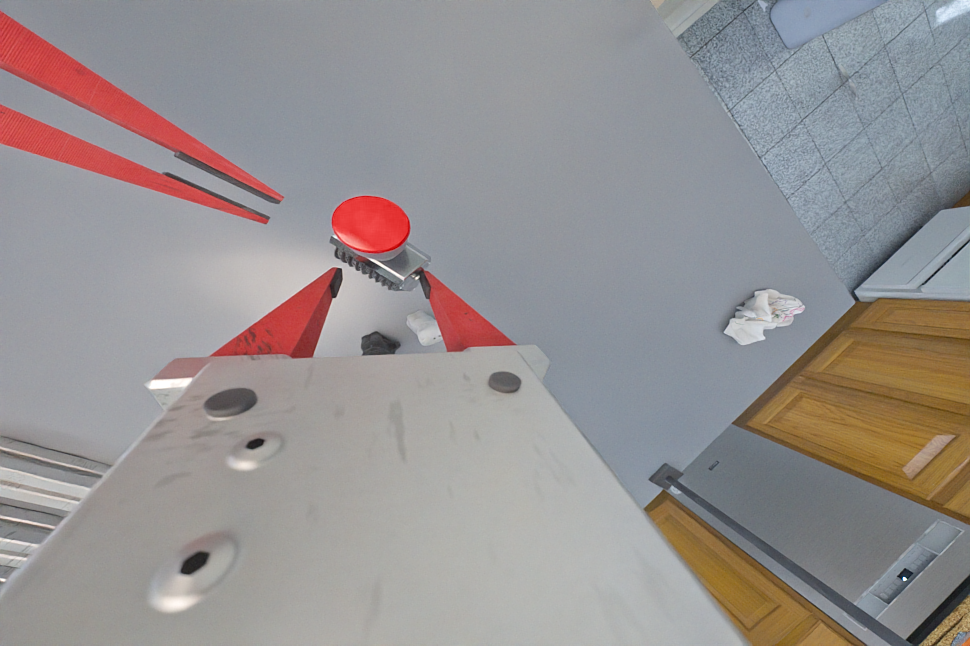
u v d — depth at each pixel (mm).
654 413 589
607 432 568
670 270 515
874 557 1035
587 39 390
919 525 1025
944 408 1202
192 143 99
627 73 414
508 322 458
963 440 1113
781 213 550
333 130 342
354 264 160
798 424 1466
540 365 84
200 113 309
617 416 565
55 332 321
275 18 307
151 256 327
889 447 1218
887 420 1282
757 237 549
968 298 1410
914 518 1042
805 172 1464
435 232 399
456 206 398
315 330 106
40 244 302
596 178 440
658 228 488
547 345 487
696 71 440
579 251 461
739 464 1479
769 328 604
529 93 388
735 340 599
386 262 143
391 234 107
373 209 106
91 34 277
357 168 358
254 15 302
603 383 537
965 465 1072
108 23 278
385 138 358
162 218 322
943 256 1509
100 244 313
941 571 938
